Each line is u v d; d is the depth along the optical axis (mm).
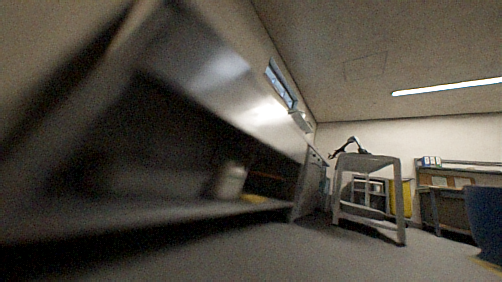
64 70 303
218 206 513
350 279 508
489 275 819
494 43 1526
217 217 895
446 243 1512
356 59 1999
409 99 2545
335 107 3211
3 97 181
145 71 725
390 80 2232
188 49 376
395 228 1147
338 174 1481
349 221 1687
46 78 253
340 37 1762
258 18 1708
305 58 2142
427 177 2468
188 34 374
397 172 1300
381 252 847
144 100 830
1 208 193
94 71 672
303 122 2400
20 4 103
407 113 2933
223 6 1281
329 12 1539
